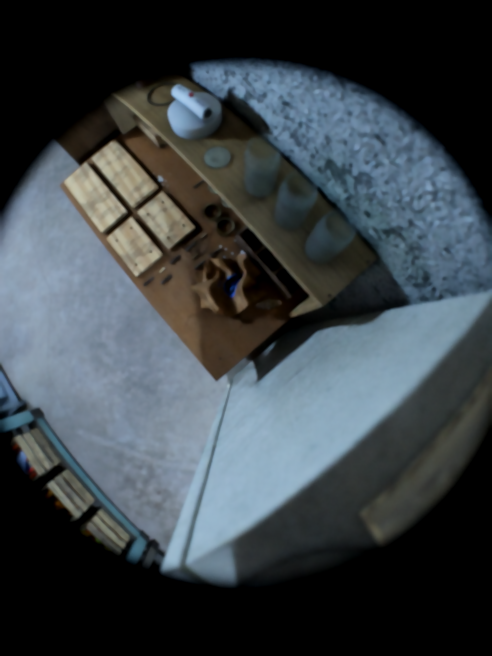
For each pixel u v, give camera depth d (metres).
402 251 0.487
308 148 0.490
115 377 1.761
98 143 0.986
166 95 0.573
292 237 0.550
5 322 1.783
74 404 1.750
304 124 0.452
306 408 0.450
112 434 1.738
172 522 1.701
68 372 1.762
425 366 0.288
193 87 0.574
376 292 0.687
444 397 0.274
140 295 1.792
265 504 0.285
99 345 1.773
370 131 0.346
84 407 1.749
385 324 0.508
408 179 0.360
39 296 1.794
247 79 0.458
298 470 0.303
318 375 0.551
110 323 1.782
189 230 0.921
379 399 0.307
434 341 0.315
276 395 0.651
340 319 0.857
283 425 0.458
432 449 0.262
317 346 0.775
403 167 0.350
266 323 0.920
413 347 0.347
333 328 0.822
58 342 1.774
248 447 0.485
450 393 0.275
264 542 0.265
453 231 0.353
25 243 1.818
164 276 0.930
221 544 0.267
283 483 0.300
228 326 0.919
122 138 0.963
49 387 1.756
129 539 1.575
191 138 0.561
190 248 0.935
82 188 0.932
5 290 1.797
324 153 0.469
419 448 0.271
